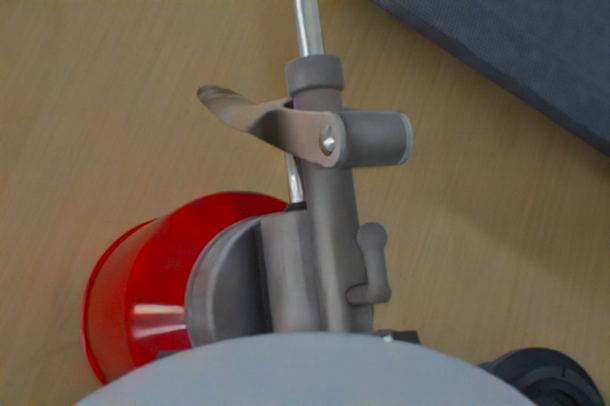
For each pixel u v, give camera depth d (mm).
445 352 313
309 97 161
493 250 332
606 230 364
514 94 332
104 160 264
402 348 89
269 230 170
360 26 320
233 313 176
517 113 351
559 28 339
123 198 264
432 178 324
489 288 328
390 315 304
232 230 188
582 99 337
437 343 312
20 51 257
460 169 331
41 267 249
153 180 270
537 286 340
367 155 145
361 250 161
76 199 257
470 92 340
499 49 320
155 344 193
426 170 323
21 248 247
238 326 176
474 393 81
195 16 287
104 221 260
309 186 161
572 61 339
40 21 261
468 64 323
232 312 175
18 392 240
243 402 74
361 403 73
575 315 347
